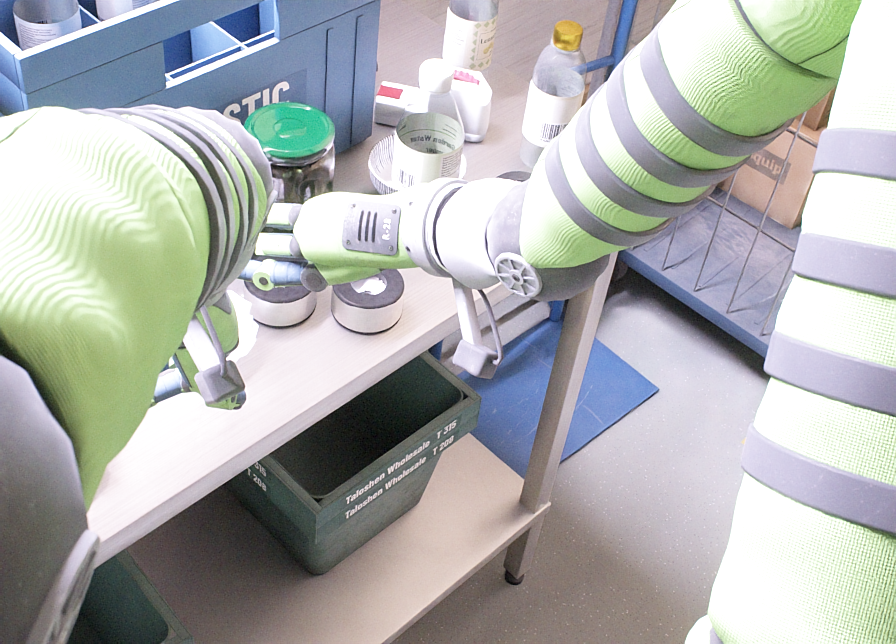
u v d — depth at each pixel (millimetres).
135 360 274
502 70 1468
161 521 989
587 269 694
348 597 1668
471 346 762
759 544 394
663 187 582
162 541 1702
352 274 812
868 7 387
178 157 377
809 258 392
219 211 386
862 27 389
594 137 595
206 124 490
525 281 700
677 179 571
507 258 693
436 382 1658
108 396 256
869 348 369
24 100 966
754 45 489
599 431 2202
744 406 2293
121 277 276
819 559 375
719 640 412
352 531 1642
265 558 1699
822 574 374
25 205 264
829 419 374
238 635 1611
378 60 1457
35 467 204
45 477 207
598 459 2165
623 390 2280
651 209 602
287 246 822
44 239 261
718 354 2385
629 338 2392
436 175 1111
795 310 397
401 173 1122
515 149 1358
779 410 394
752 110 519
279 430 1044
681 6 532
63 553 208
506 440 2165
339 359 1104
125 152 307
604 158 592
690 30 515
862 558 367
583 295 1472
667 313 2454
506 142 1365
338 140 1297
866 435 366
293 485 1488
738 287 2273
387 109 1348
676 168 563
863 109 378
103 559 958
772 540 388
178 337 318
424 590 1688
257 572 1682
